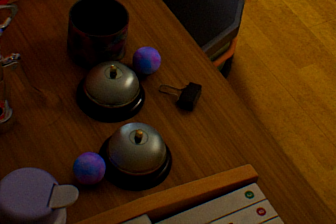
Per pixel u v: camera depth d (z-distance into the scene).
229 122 1.042
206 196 0.894
